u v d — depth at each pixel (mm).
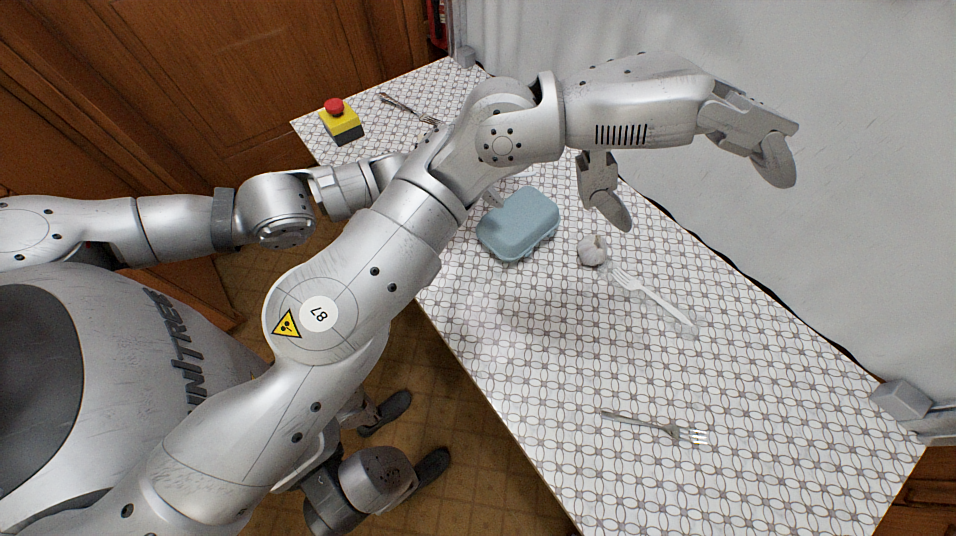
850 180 450
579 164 267
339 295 206
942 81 355
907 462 496
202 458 182
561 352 571
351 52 1569
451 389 1292
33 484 192
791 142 480
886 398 516
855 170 442
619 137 214
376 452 622
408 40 1394
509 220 622
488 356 568
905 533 805
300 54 1457
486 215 627
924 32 346
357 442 1205
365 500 545
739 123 204
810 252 541
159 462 182
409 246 221
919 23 345
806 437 511
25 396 205
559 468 490
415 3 1313
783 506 470
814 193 493
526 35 766
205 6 1190
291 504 1118
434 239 236
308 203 401
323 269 209
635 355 569
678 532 456
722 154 564
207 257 1424
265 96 1488
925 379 506
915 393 508
